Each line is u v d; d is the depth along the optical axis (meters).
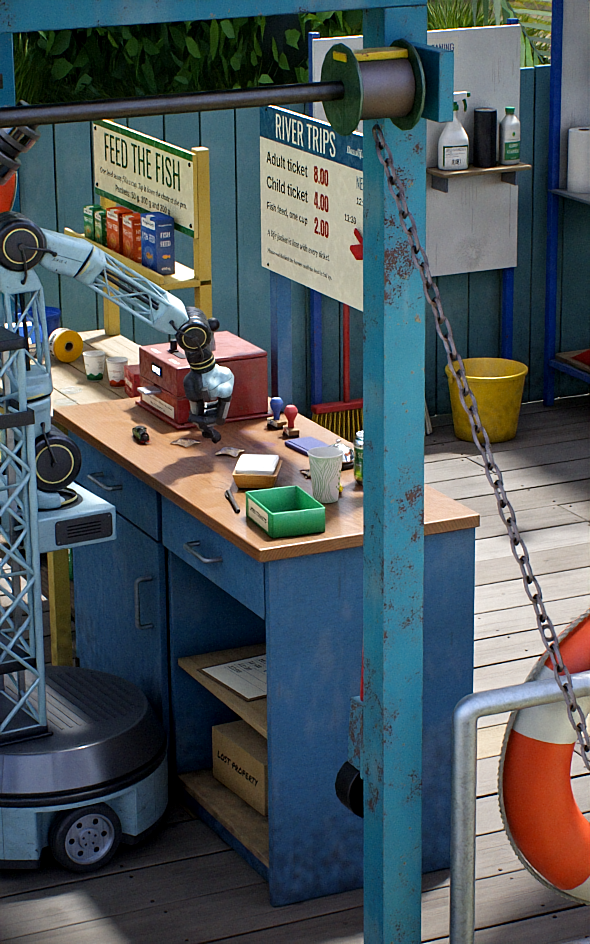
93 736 5.575
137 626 5.829
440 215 8.802
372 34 3.576
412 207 3.638
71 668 5.969
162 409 6.079
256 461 5.610
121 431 5.986
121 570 5.987
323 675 5.313
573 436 8.859
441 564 5.364
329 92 3.437
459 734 3.855
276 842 5.378
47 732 5.581
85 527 5.548
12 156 5.482
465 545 5.377
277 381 6.103
